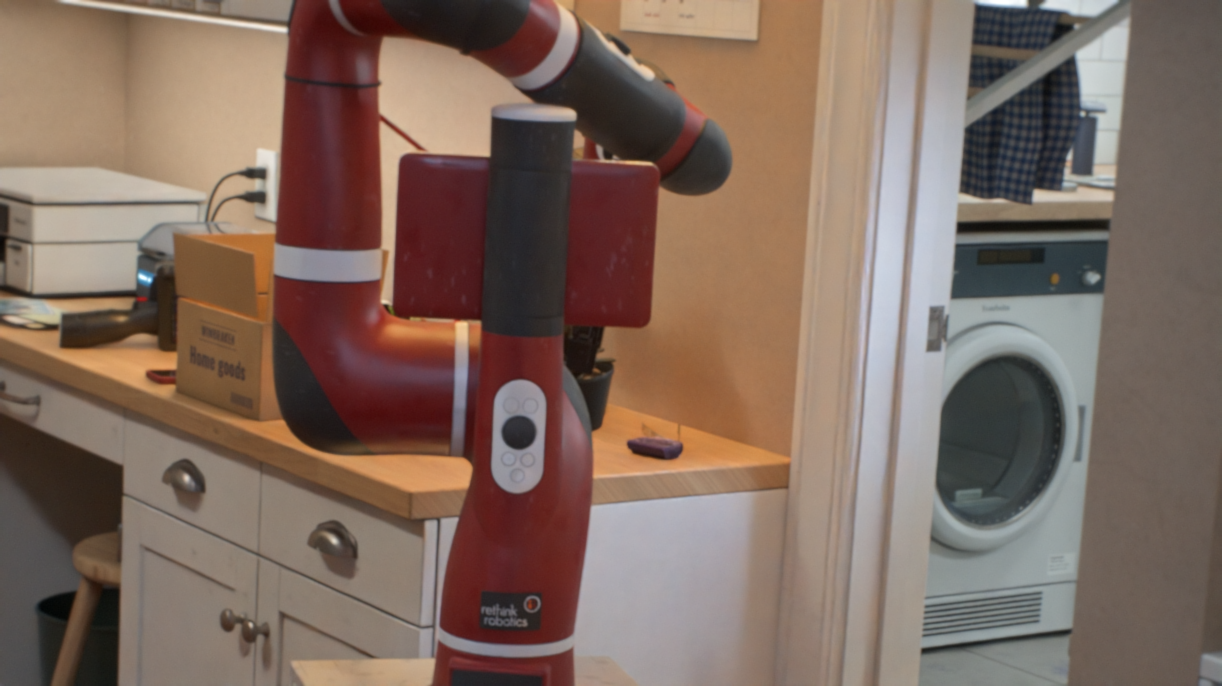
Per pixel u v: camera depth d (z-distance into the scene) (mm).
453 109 4205
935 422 3549
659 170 2894
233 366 3679
